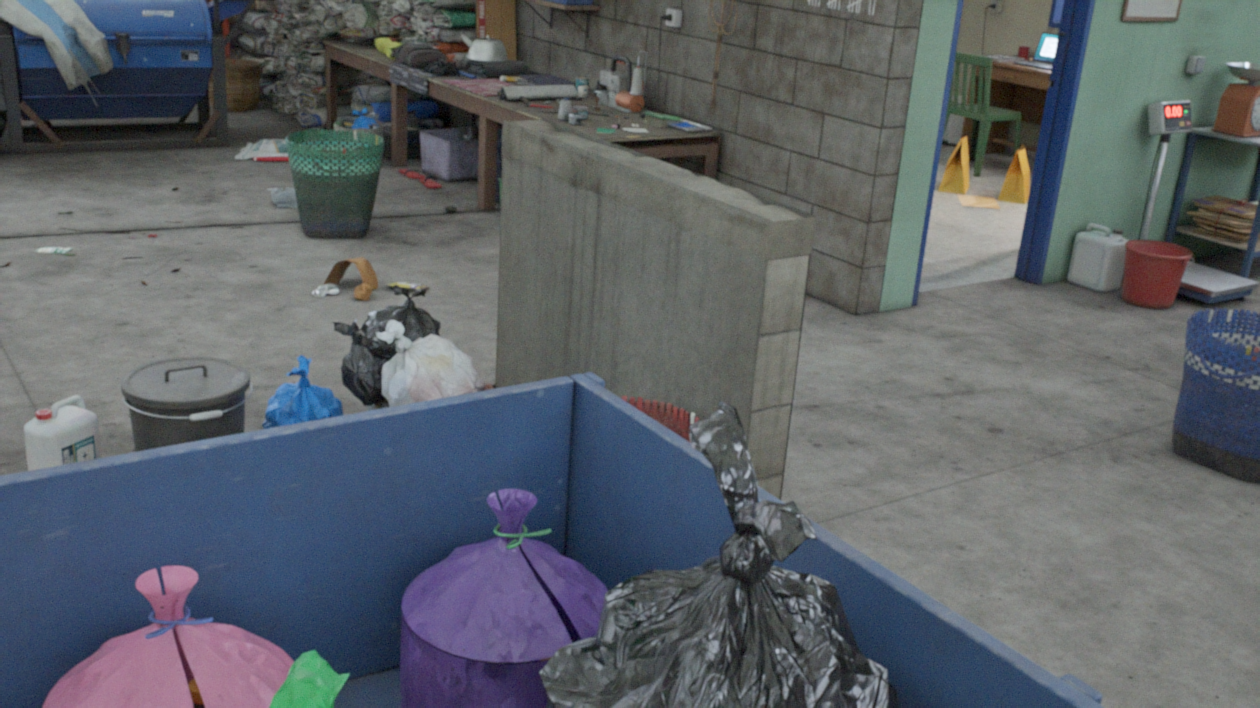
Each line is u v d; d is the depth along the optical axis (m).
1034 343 5.496
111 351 4.674
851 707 1.139
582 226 3.863
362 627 1.723
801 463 4.150
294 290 5.496
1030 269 6.404
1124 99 6.293
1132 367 5.283
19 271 5.487
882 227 5.608
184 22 7.841
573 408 1.812
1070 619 3.333
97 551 1.473
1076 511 3.950
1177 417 4.396
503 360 4.435
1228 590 3.539
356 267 5.879
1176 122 6.362
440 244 6.347
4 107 7.478
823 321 5.588
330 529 1.643
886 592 1.316
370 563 1.696
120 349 4.699
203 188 7.107
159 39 7.719
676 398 3.569
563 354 4.074
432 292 5.601
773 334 3.252
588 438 1.789
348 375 3.808
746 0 6.019
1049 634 3.256
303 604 1.657
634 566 1.733
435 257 6.123
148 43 7.736
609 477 1.755
